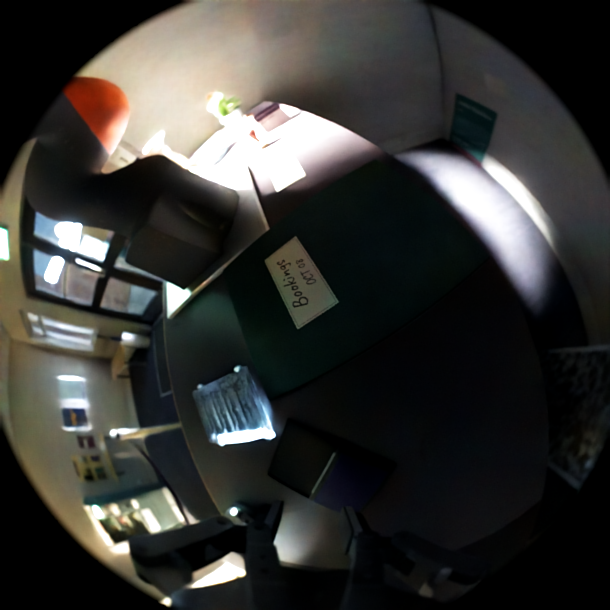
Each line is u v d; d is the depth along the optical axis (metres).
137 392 2.291
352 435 0.173
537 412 0.076
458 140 0.841
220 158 0.483
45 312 0.664
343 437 0.177
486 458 0.096
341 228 0.211
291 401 0.211
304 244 0.227
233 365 0.258
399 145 1.121
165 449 1.689
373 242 0.191
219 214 0.286
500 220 0.756
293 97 0.650
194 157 0.623
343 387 0.191
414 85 0.547
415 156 1.113
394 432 0.156
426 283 0.160
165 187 0.198
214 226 0.303
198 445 0.262
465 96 0.401
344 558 0.104
